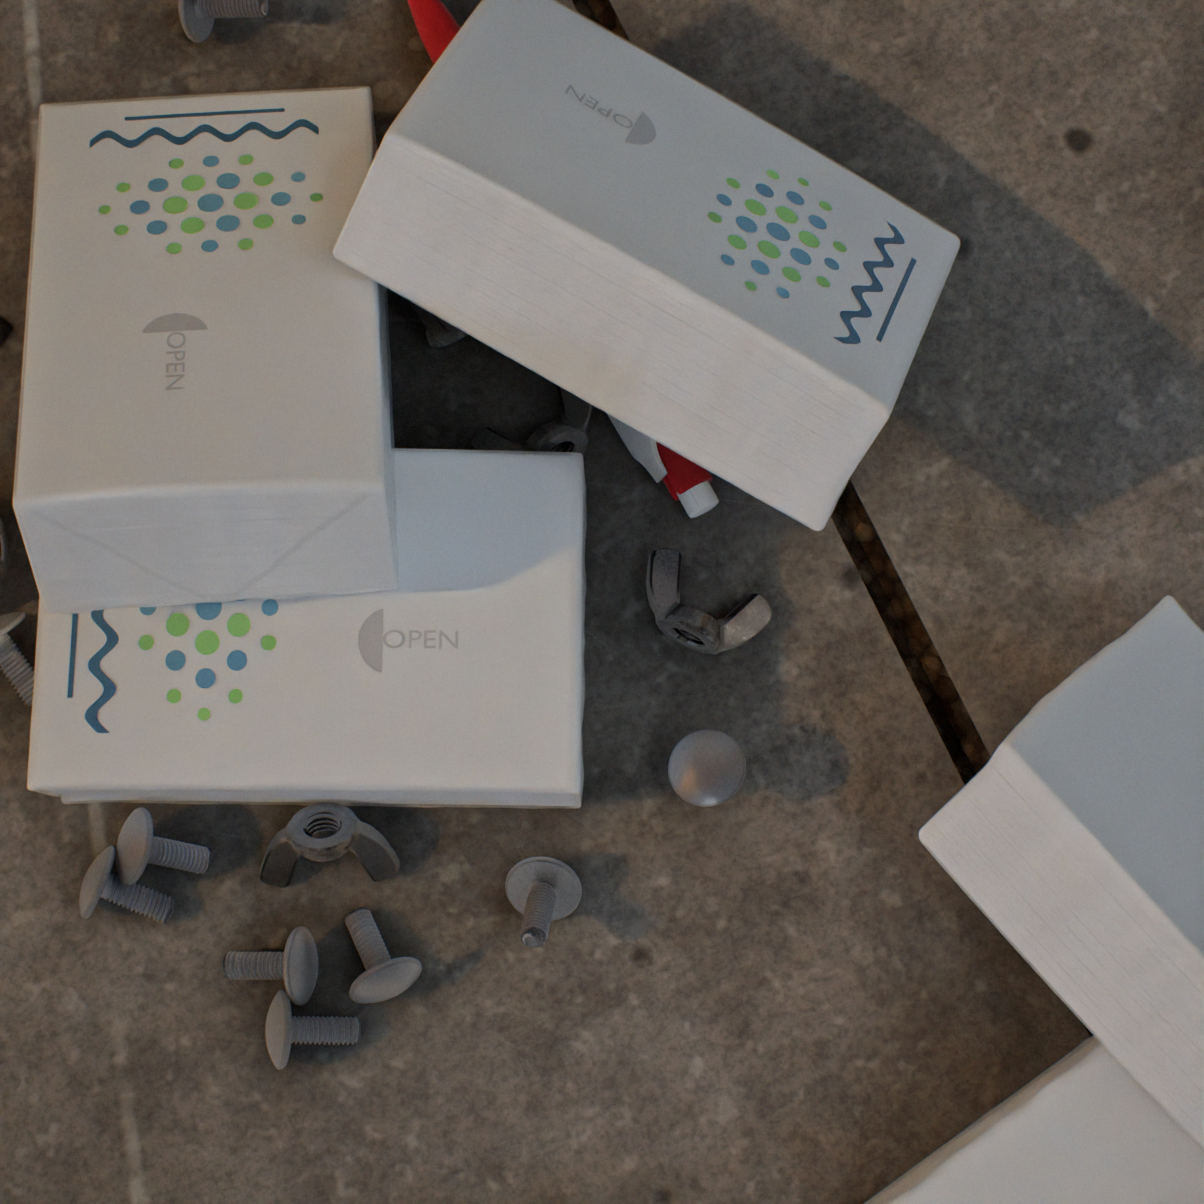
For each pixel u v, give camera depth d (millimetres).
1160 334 595
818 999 570
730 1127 565
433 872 576
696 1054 568
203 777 546
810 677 582
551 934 573
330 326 532
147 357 527
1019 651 583
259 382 523
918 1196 527
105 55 610
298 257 544
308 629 550
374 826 578
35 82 609
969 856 526
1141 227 599
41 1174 566
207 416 517
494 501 555
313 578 531
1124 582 585
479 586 551
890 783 578
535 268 527
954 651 583
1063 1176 528
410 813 578
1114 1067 531
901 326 542
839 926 573
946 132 604
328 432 517
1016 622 584
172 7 612
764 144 564
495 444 586
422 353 596
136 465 510
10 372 597
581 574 553
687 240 529
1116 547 586
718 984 571
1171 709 537
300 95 574
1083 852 509
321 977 572
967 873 529
